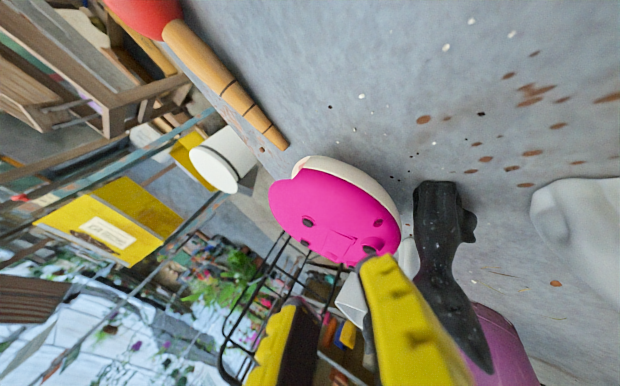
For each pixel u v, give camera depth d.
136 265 12.828
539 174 0.131
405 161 0.166
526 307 0.224
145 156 1.392
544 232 0.129
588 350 0.226
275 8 0.134
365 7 0.113
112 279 9.575
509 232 0.169
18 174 1.896
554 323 0.221
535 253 0.172
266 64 0.165
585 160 0.119
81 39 1.012
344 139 0.180
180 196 4.144
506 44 0.100
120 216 1.050
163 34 0.156
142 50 1.320
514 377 0.212
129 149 3.176
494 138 0.127
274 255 3.937
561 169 0.125
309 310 0.102
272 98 0.186
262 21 0.144
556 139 0.117
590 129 0.110
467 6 0.098
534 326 0.240
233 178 0.971
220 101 0.223
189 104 1.728
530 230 0.160
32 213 0.995
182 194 3.965
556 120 0.111
